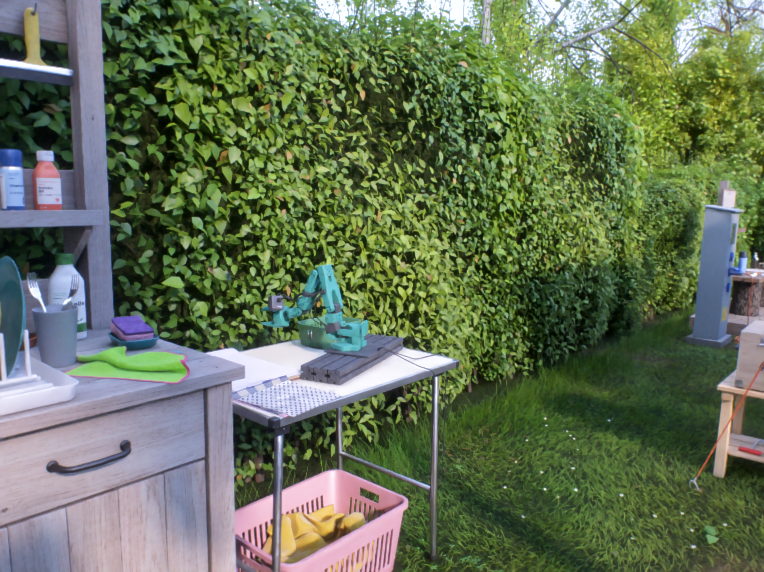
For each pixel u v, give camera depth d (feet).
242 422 7.896
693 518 7.779
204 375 3.991
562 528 7.404
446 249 11.421
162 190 7.033
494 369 12.795
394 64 10.175
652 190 19.474
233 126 7.123
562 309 13.479
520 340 13.344
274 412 4.716
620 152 17.056
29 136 5.445
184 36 6.694
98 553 3.680
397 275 9.544
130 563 3.848
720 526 7.608
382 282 8.935
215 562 4.309
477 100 10.811
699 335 17.394
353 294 8.314
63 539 3.509
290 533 6.370
